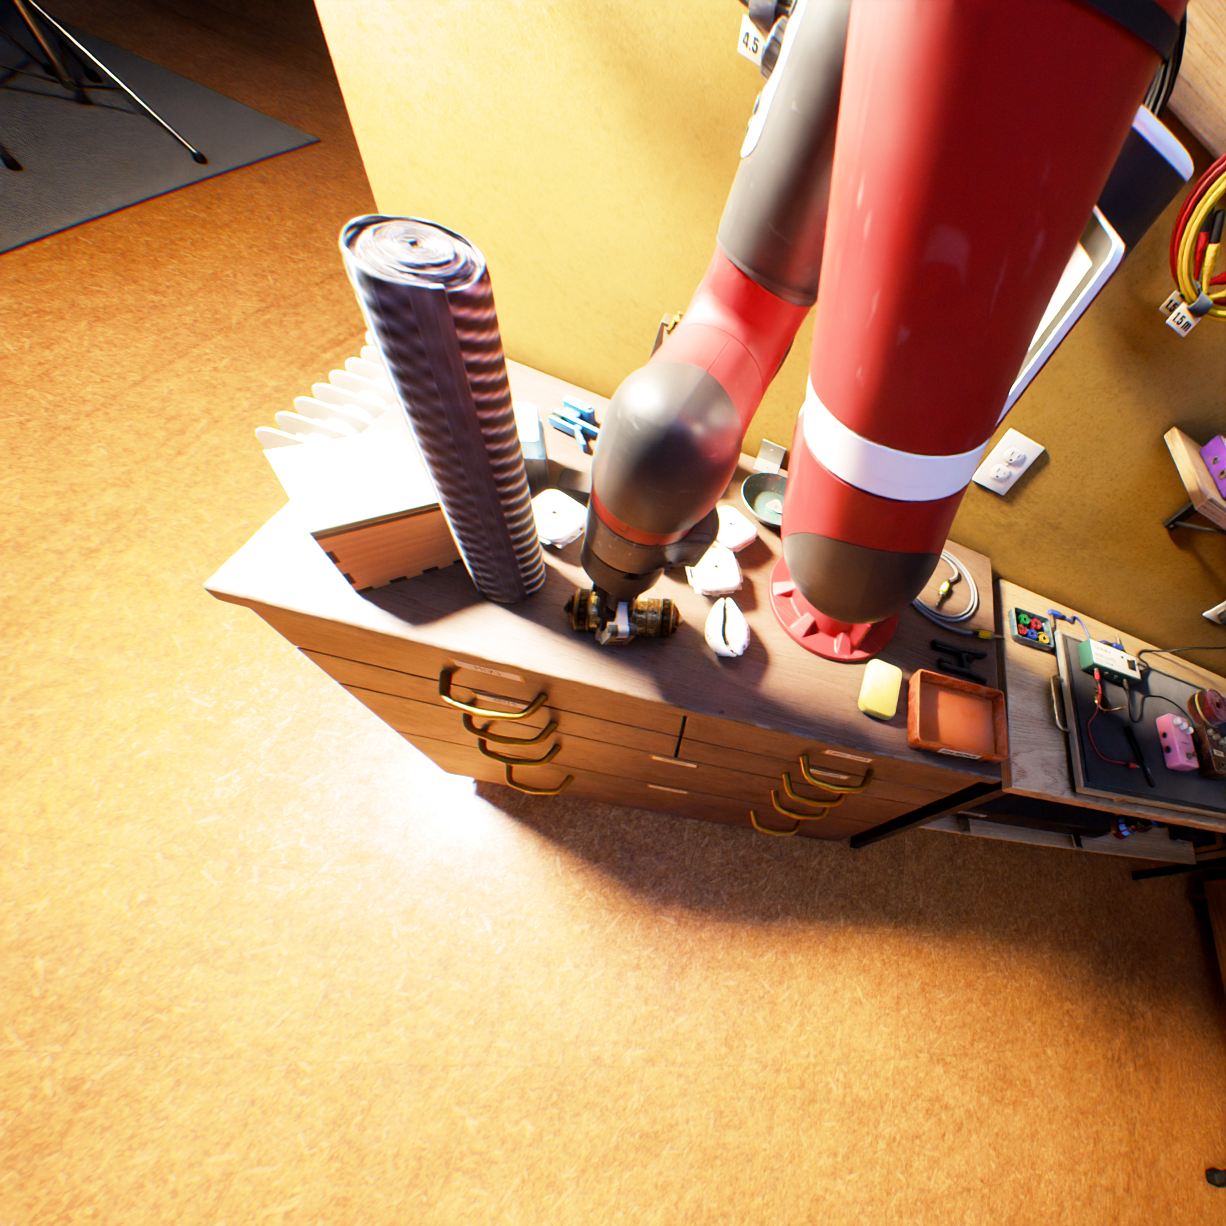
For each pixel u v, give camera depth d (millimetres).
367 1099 743
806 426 258
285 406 1146
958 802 953
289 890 806
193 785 796
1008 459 787
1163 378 660
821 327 209
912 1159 1102
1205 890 1862
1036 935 1559
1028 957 1508
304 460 388
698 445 306
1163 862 2008
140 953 682
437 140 450
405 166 467
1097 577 1034
